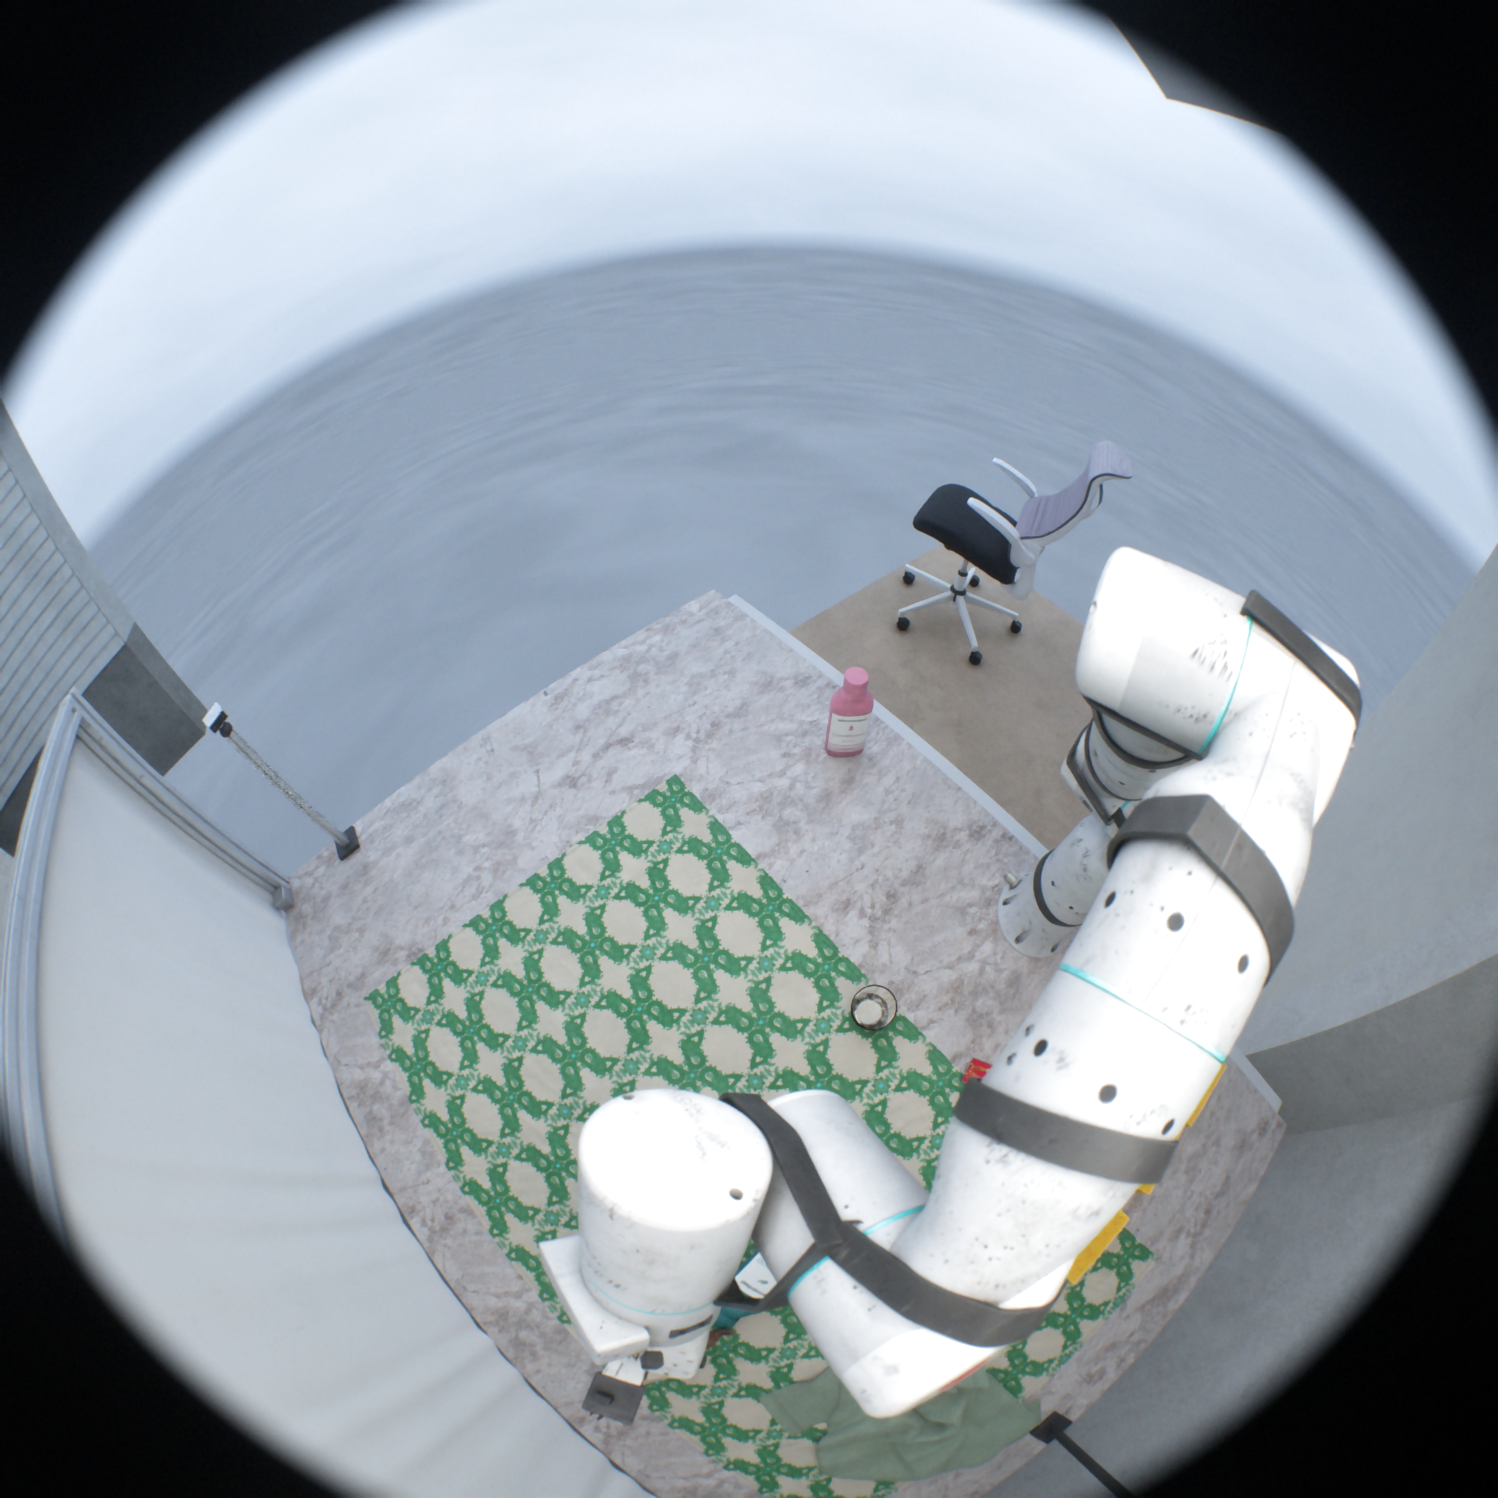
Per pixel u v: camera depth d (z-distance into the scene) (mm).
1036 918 746
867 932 851
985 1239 139
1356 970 646
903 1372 111
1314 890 1086
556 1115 696
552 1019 787
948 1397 354
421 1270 482
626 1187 187
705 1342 233
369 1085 697
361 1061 721
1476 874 308
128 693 1780
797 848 942
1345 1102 562
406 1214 566
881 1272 156
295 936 852
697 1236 178
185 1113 305
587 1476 244
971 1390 352
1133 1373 464
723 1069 740
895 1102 692
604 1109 237
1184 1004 141
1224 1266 574
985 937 827
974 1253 138
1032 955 793
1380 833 805
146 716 1962
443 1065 732
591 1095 717
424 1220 566
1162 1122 131
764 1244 212
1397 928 548
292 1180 409
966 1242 143
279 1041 613
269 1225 304
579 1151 208
